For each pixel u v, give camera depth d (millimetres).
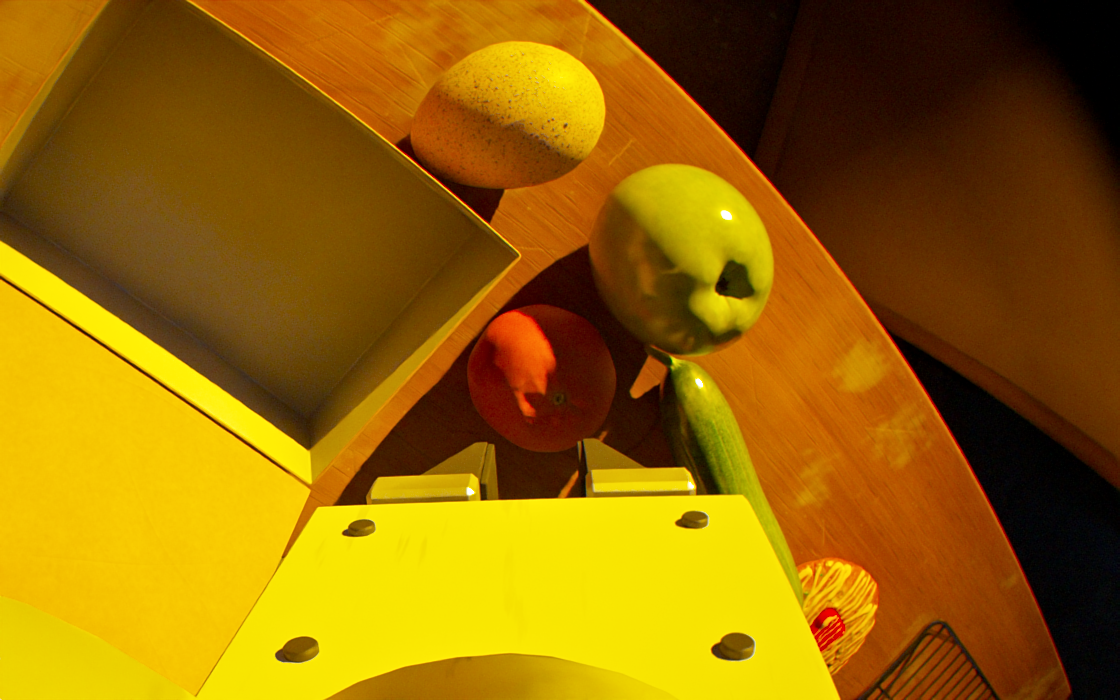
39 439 277
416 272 346
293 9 286
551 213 330
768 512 356
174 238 340
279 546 314
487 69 258
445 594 152
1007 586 426
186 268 348
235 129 314
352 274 348
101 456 287
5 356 278
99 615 274
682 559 147
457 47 292
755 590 132
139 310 347
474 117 264
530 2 279
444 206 330
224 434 314
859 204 807
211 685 138
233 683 138
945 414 1266
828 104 855
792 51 927
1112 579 1458
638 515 168
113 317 321
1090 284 449
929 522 402
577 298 350
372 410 316
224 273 349
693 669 117
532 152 267
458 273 321
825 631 422
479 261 308
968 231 617
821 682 106
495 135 265
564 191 324
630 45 285
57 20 288
